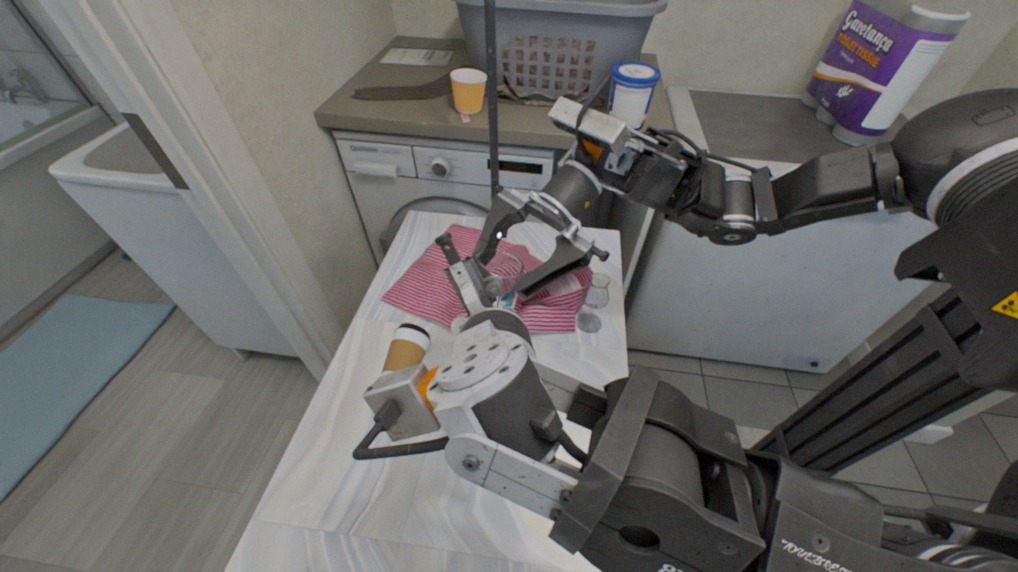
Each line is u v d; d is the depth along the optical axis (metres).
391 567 0.508
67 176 0.925
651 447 0.183
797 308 1.284
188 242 1.051
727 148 1.040
